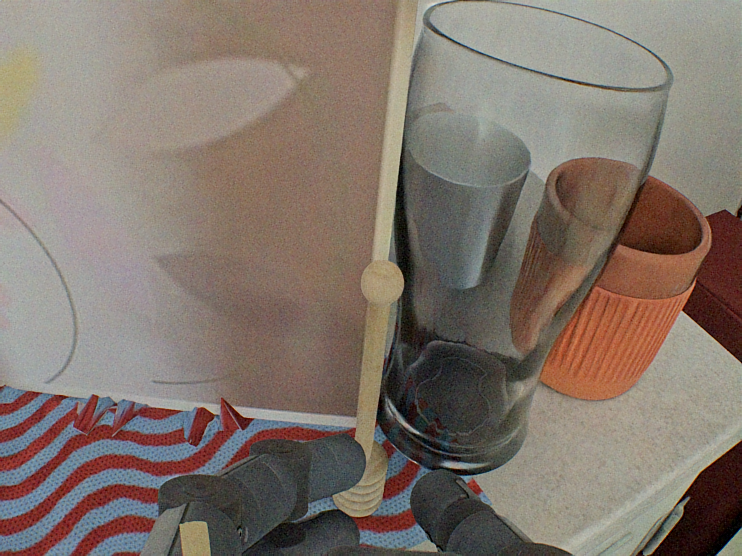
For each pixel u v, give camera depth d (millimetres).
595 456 260
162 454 240
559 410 280
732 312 700
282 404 253
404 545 221
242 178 187
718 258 786
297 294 216
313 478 150
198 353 235
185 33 158
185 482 122
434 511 158
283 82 168
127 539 210
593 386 269
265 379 244
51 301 221
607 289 235
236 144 180
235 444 248
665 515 368
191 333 229
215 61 164
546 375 278
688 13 640
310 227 198
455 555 53
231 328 227
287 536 152
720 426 278
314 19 156
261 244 202
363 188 189
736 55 740
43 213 196
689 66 700
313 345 231
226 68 165
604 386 268
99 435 242
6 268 211
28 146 180
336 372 240
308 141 179
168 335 230
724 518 797
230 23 157
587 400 286
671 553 893
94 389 252
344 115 174
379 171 185
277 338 229
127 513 218
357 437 208
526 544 130
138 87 168
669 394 293
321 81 167
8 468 224
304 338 229
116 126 176
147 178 187
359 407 200
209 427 247
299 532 155
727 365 312
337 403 251
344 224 197
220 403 254
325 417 257
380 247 202
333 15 156
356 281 211
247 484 129
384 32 158
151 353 236
